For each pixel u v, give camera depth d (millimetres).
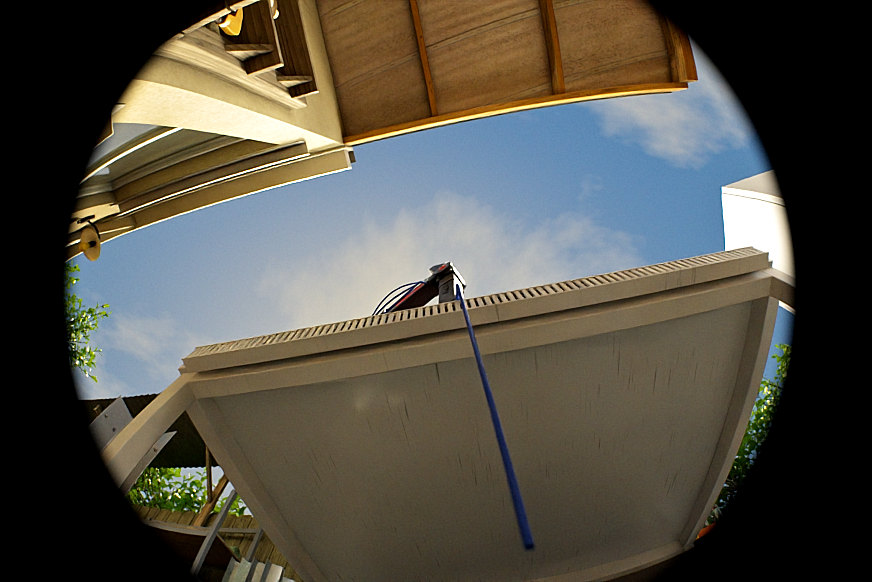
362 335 504
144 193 1630
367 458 633
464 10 1776
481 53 1863
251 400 583
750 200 712
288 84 975
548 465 645
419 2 1768
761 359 519
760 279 462
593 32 1779
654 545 789
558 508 698
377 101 1989
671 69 1798
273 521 666
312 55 1570
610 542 763
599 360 555
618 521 728
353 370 514
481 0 1750
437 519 704
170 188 1643
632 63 1892
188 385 527
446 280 833
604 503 698
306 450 626
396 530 719
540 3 1715
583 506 698
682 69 1670
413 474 649
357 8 1785
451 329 502
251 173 2076
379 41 1858
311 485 664
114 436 979
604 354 551
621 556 796
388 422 600
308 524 715
